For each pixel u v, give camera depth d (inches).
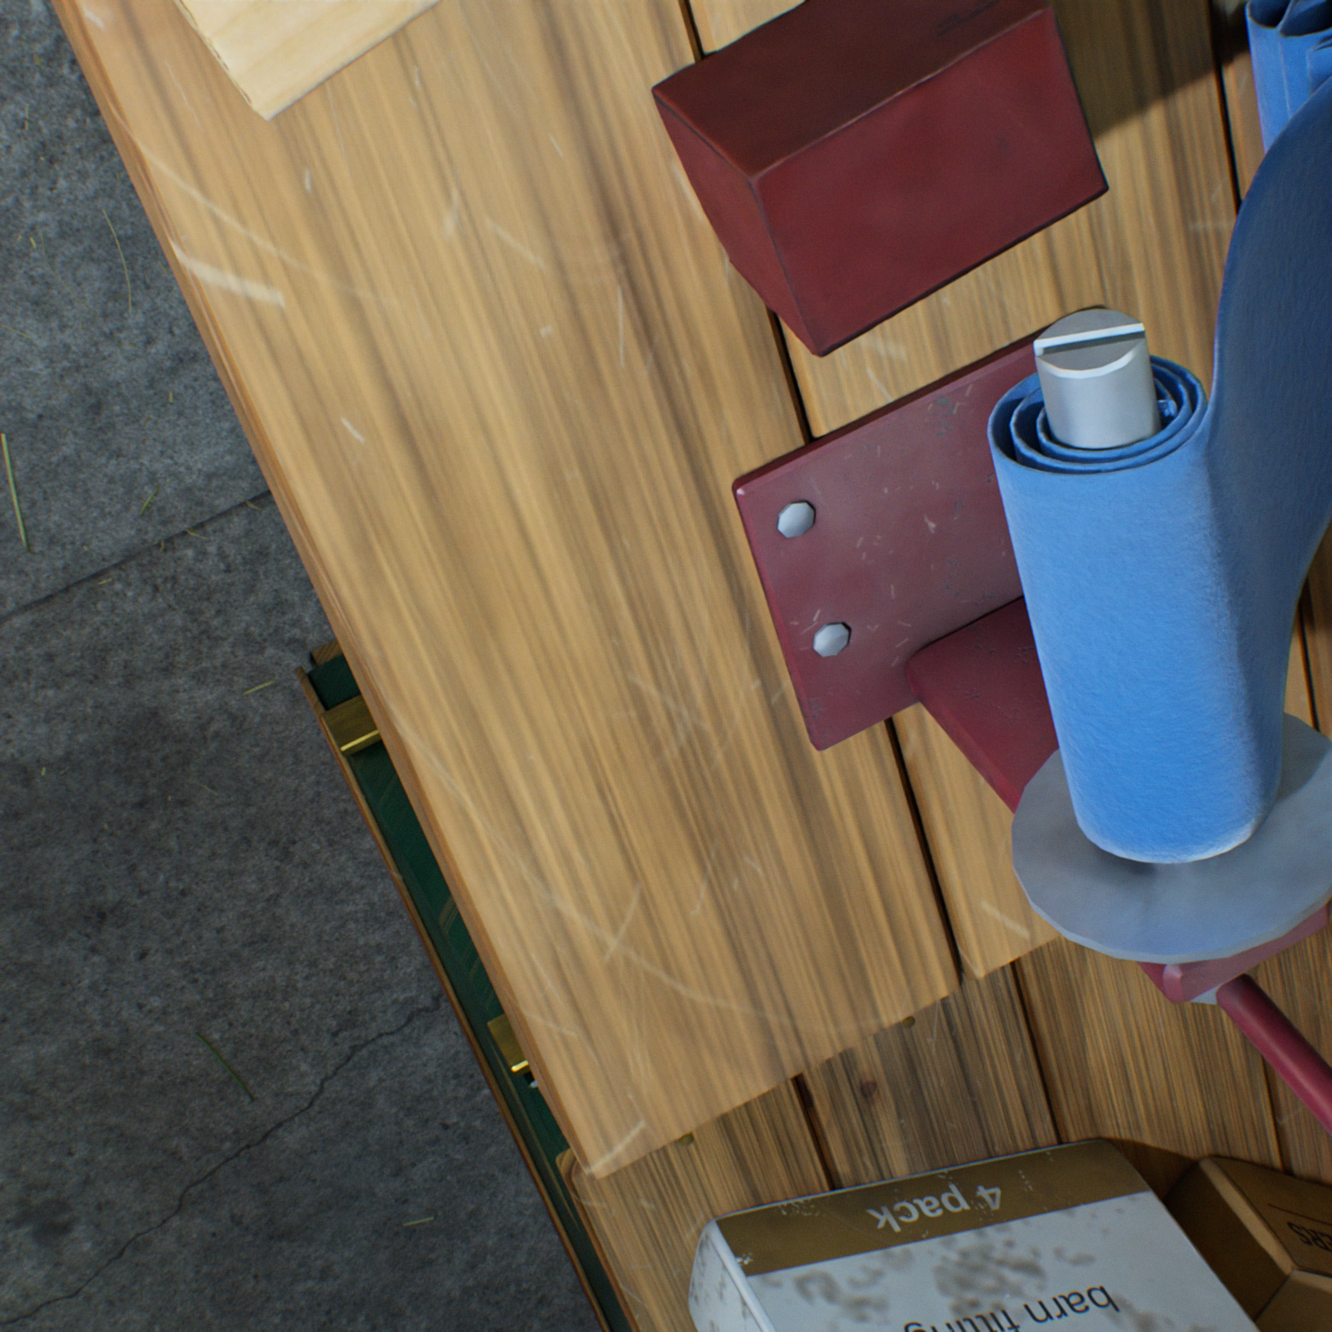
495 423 25.33
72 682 67.46
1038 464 21.91
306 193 23.36
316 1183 79.70
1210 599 22.49
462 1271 84.10
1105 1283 56.53
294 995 75.60
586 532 26.40
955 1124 58.34
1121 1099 60.13
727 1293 55.68
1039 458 21.85
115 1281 78.59
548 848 28.33
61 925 71.21
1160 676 22.85
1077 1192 58.71
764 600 27.72
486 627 26.52
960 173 23.40
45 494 64.44
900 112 22.86
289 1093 77.43
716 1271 56.09
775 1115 55.93
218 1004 74.69
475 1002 62.91
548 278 24.74
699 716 28.19
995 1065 57.84
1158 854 24.24
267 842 72.44
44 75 59.12
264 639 69.02
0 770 67.97
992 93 23.12
